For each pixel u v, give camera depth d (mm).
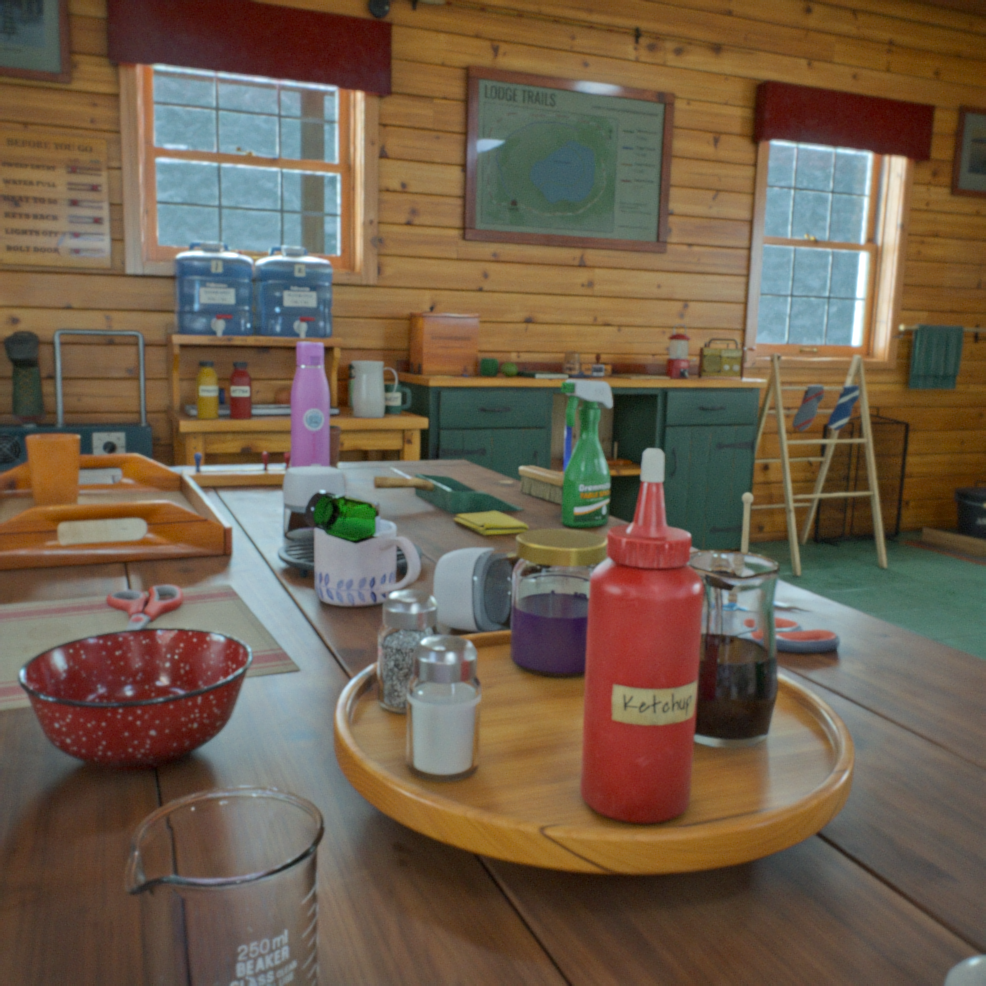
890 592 4081
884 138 4791
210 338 3506
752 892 523
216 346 3831
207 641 732
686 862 485
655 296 4546
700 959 466
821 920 500
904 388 5224
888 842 580
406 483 1609
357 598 1019
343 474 1931
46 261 3531
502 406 3858
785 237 4893
